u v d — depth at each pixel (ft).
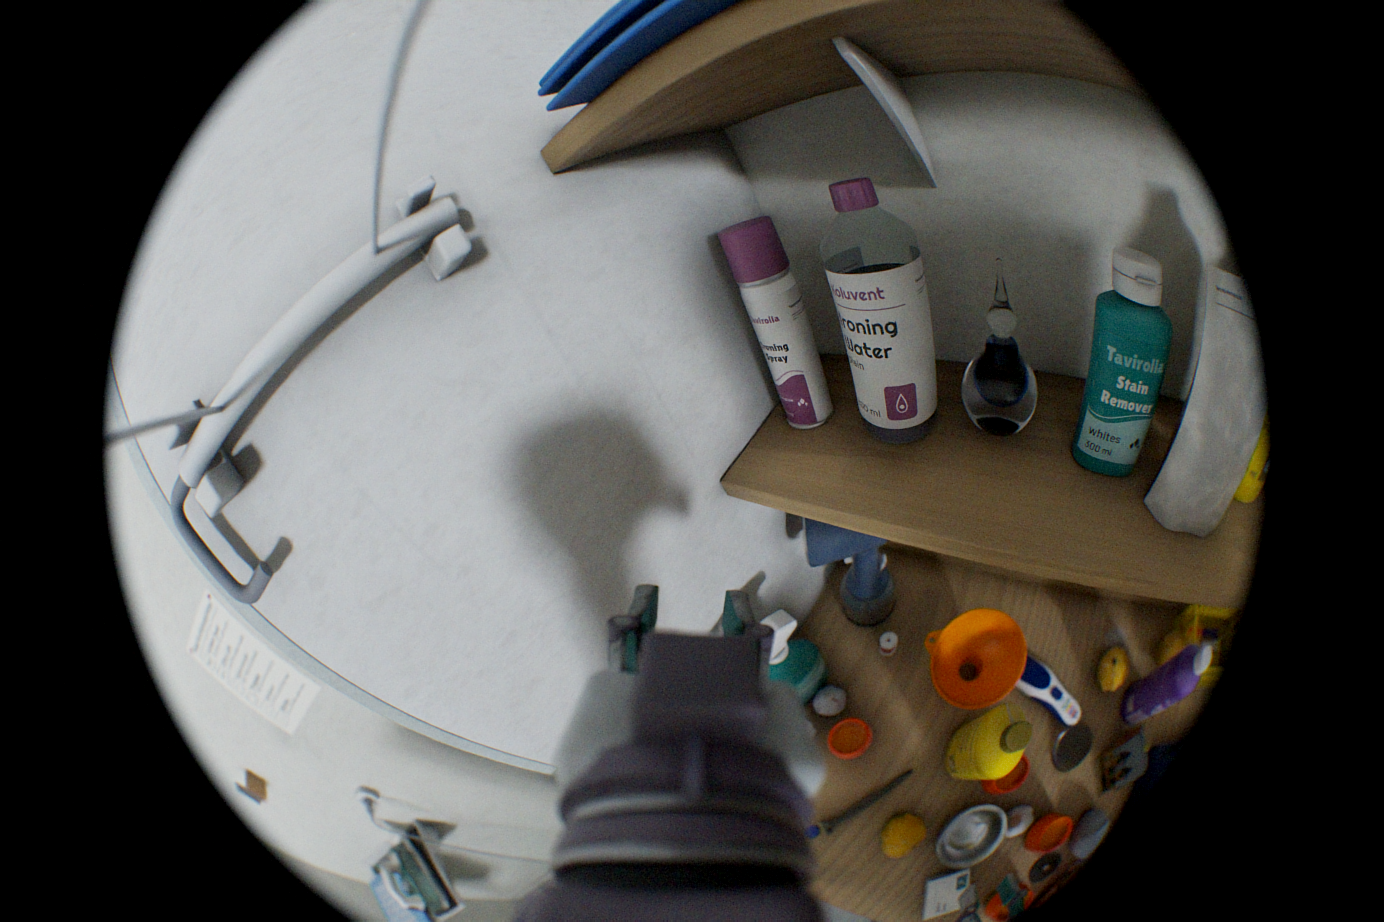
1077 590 1.121
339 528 0.473
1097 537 0.454
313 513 0.431
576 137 0.540
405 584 0.576
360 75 0.243
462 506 0.662
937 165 0.694
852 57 0.295
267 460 0.353
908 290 0.688
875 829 0.867
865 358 0.852
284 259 0.311
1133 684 0.478
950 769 0.871
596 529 0.904
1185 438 0.228
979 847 0.464
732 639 0.326
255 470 0.332
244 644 0.732
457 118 0.464
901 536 0.809
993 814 0.560
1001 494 0.695
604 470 0.899
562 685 0.872
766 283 0.916
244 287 0.255
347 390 0.468
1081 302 0.614
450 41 0.345
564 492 0.829
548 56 0.531
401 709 0.538
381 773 1.279
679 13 0.236
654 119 0.566
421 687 0.585
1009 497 0.676
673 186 0.899
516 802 2.140
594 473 0.880
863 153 0.815
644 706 0.228
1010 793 0.624
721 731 0.227
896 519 0.812
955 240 0.829
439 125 0.443
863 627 1.764
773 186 1.091
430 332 0.569
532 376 0.737
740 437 1.254
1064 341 0.738
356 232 0.409
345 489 0.482
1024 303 0.785
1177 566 0.225
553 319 0.747
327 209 0.346
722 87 0.473
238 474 0.294
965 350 1.058
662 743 0.226
